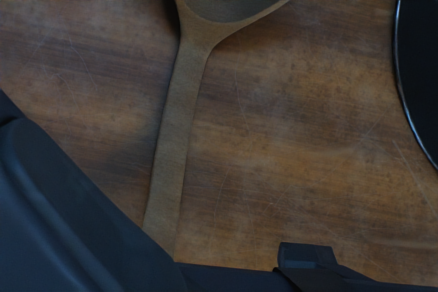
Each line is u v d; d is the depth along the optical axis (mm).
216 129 511
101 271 111
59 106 489
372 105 538
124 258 125
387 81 543
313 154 524
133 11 506
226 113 513
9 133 117
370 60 542
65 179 124
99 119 494
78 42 495
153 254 128
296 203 518
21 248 108
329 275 240
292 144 522
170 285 123
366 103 537
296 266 277
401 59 543
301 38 531
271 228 512
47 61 490
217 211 505
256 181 513
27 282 108
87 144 490
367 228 528
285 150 520
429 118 543
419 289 240
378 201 532
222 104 513
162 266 127
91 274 111
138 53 504
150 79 504
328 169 526
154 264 126
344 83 535
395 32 544
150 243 131
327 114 530
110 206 130
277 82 524
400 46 543
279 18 529
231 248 505
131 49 503
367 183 531
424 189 541
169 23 511
